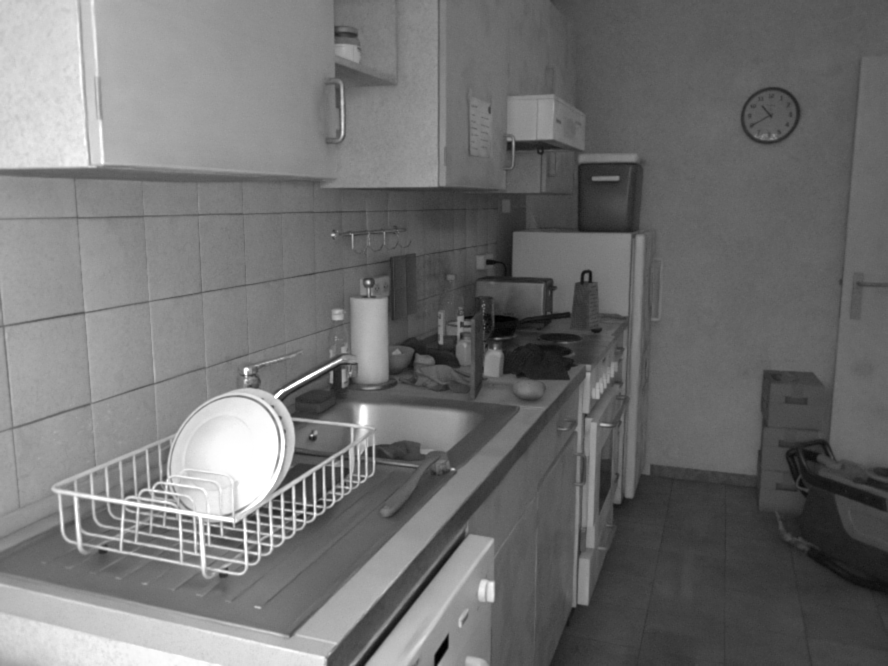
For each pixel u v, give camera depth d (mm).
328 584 1000
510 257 3780
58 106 842
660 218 3800
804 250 3603
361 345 2029
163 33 913
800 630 2544
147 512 1232
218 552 1091
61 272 1212
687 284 3804
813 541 3110
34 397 1177
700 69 3637
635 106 3761
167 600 958
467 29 1940
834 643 2467
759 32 3529
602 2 3740
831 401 3545
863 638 2495
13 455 1147
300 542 1118
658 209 3797
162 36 911
